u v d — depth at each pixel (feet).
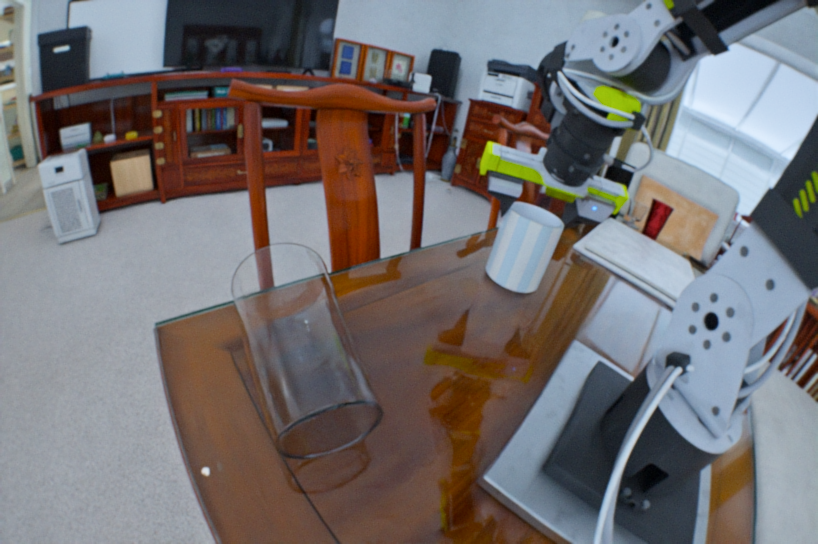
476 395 0.834
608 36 0.581
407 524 0.509
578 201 1.123
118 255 3.700
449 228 6.524
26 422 1.346
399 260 1.404
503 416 0.780
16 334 1.944
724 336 0.368
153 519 1.342
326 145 1.446
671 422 0.422
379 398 0.780
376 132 8.683
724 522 0.407
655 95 0.628
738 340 0.337
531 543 0.477
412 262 1.409
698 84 9.220
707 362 0.396
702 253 3.875
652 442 0.454
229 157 5.803
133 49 3.905
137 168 4.793
